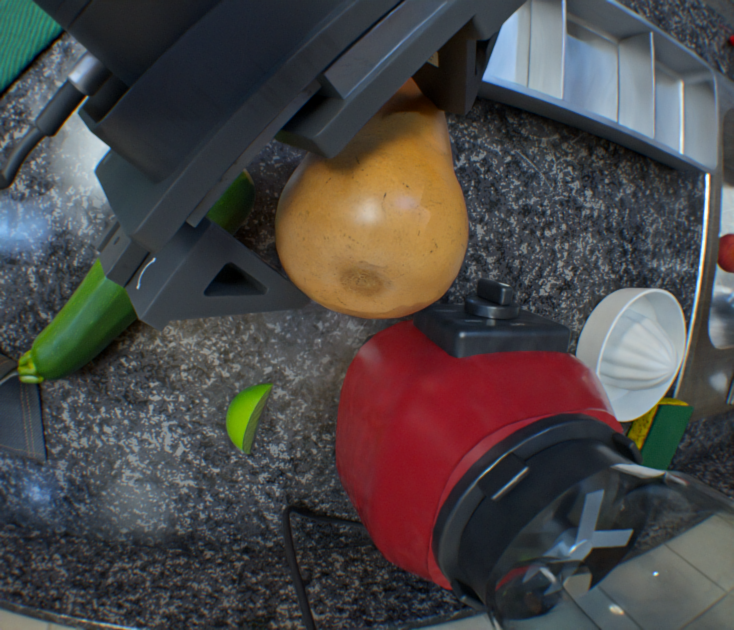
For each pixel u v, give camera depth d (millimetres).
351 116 96
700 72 324
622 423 409
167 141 78
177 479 303
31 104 230
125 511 297
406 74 99
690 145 358
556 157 334
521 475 176
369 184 116
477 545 179
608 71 333
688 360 419
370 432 248
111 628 206
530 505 168
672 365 316
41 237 251
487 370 230
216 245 117
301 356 311
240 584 285
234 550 326
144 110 72
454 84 139
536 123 324
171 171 81
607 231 359
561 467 178
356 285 131
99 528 293
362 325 318
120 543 300
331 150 97
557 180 337
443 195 123
